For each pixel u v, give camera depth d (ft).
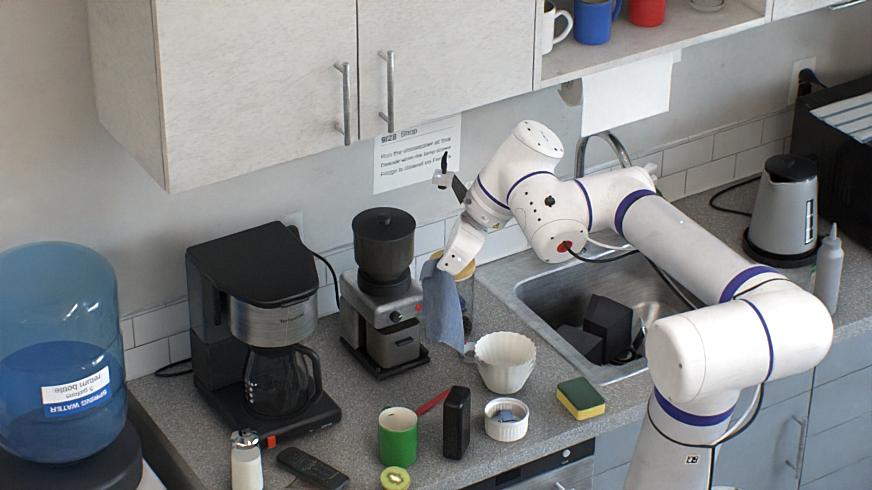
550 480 13.357
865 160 14.676
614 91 13.532
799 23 15.469
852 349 14.575
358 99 12.125
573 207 11.433
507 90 12.714
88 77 12.317
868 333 14.586
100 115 12.399
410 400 13.397
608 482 13.806
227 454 12.896
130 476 12.548
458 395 12.676
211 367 13.110
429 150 14.069
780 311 9.920
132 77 11.688
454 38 12.281
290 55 11.686
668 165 15.400
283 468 12.752
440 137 14.066
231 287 12.453
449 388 13.513
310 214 13.775
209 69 11.431
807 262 14.807
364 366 13.720
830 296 14.170
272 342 12.534
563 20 13.574
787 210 14.601
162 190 13.017
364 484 12.649
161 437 13.151
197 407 13.316
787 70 15.650
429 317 12.379
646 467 10.466
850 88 15.325
